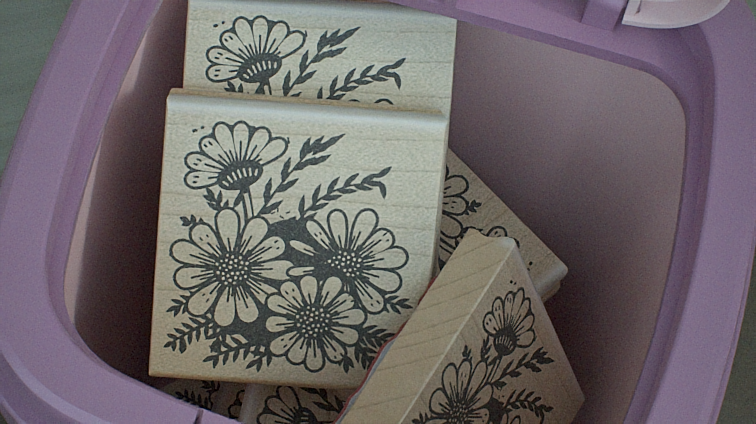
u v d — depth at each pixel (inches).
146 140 24.04
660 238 22.80
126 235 24.66
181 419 17.15
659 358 18.47
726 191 18.91
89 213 22.16
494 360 21.33
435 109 21.79
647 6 20.01
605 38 20.24
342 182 21.28
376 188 21.32
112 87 19.31
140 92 22.90
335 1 21.86
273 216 21.31
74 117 18.54
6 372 17.52
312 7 21.78
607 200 24.96
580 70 23.16
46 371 17.23
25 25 25.12
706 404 17.77
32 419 17.79
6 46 25.48
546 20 20.27
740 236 18.68
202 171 21.14
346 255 21.47
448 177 24.12
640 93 22.79
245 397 23.50
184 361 21.64
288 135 21.11
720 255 18.55
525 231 23.87
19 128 18.60
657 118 22.75
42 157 18.29
